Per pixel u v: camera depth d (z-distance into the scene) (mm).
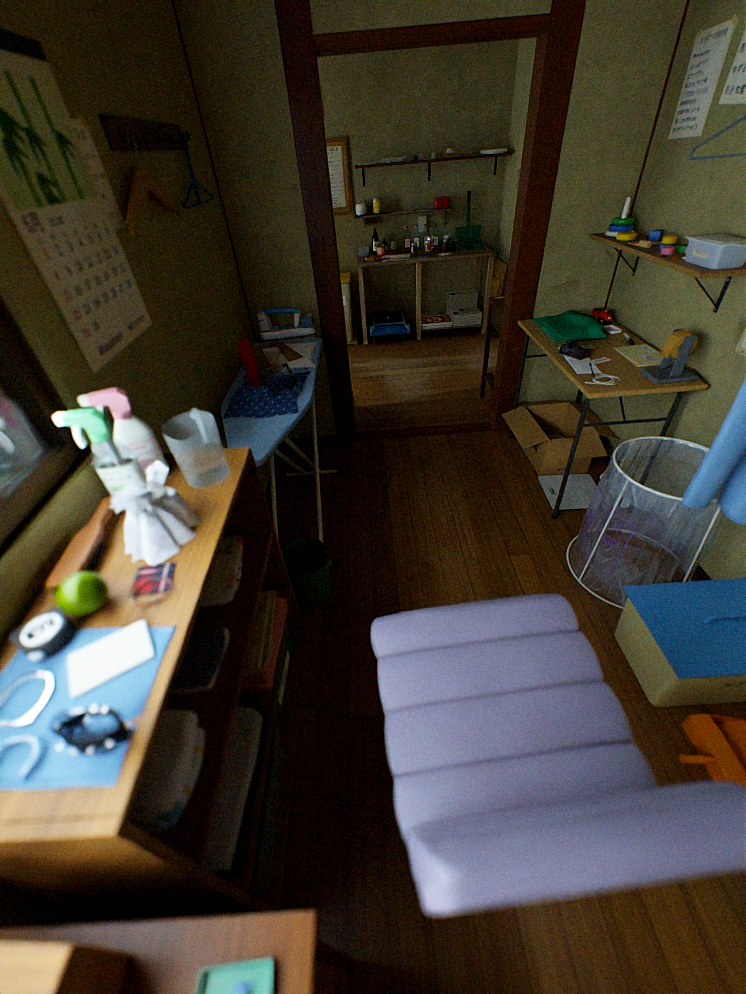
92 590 669
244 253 2051
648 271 1912
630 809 398
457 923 1029
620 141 1831
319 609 1765
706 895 1037
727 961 953
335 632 1675
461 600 1751
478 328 4247
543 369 2490
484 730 701
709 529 1411
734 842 340
